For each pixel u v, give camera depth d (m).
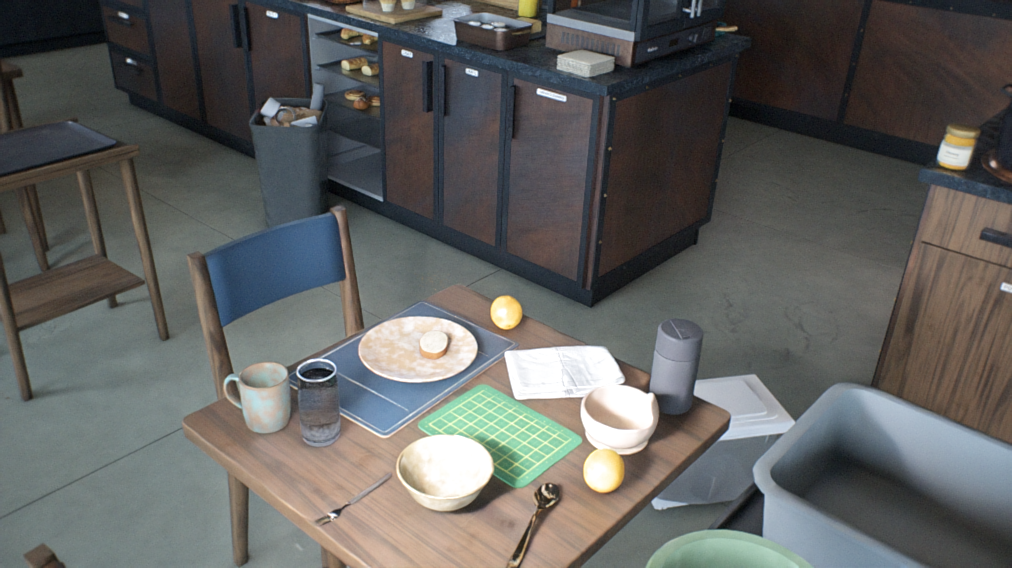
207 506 2.417
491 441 1.520
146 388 2.872
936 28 4.633
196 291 1.870
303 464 1.454
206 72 4.548
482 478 1.387
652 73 3.099
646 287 3.598
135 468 2.540
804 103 5.223
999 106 4.565
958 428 1.197
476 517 1.363
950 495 1.226
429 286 3.535
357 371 1.683
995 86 4.547
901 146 4.995
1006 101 4.537
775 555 0.933
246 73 4.311
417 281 3.567
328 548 1.329
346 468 1.450
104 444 2.626
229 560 2.253
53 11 6.122
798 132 5.360
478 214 3.571
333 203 4.204
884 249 3.997
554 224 3.315
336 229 2.070
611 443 1.490
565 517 1.371
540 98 3.154
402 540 1.316
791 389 3.009
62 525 2.340
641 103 3.159
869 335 3.339
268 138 3.663
